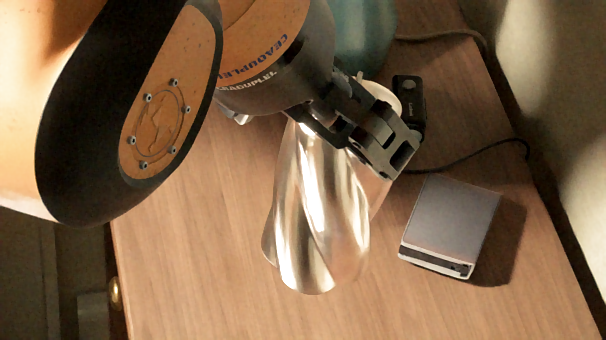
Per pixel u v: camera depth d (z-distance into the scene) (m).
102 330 2.022
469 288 1.275
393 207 1.332
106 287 1.820
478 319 1.252
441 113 1.422
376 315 1.246
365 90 0.752
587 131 1.310
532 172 1.456
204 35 0.563
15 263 1.878
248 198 1.325
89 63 0.522
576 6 1.307
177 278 1.255
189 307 1.235
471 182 1.362
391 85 1.402
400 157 0.751
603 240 1.299
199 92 0.569
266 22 0.631
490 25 1.535
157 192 1.320
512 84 1.487
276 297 1.250
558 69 1.363
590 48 1.286
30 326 1.982
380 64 1.435
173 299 1.239
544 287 1.283
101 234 1.896
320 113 0.721
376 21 1.391
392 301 1.258
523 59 1.450
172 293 1.243
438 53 1.481
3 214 1.803
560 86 1.362
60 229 1.871
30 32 0.521
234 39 0.626
